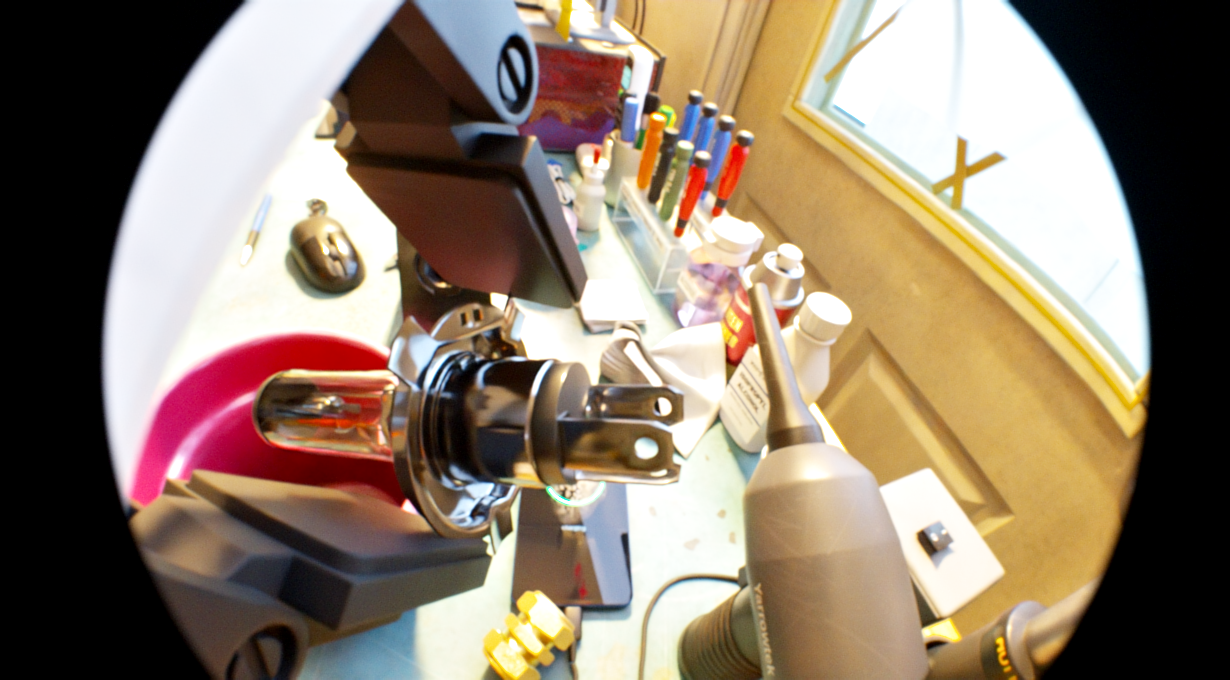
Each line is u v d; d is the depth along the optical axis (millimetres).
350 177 65
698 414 389
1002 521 447
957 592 226
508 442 68
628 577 282
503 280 87
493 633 232
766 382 207
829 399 695
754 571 169
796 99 665
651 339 451
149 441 168
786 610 152
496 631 232
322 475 268
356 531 53
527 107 58
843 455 175
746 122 803
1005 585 439
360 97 53
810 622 145
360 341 217
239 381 212
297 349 218
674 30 945
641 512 324
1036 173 378
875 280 586
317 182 522
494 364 76
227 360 200
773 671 152
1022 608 148
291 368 226
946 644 182
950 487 506
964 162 459
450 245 78
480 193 60
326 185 521
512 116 55
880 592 143
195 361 189
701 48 856
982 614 464
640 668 252
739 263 416
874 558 148
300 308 385
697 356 408
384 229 485
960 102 440
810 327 301
